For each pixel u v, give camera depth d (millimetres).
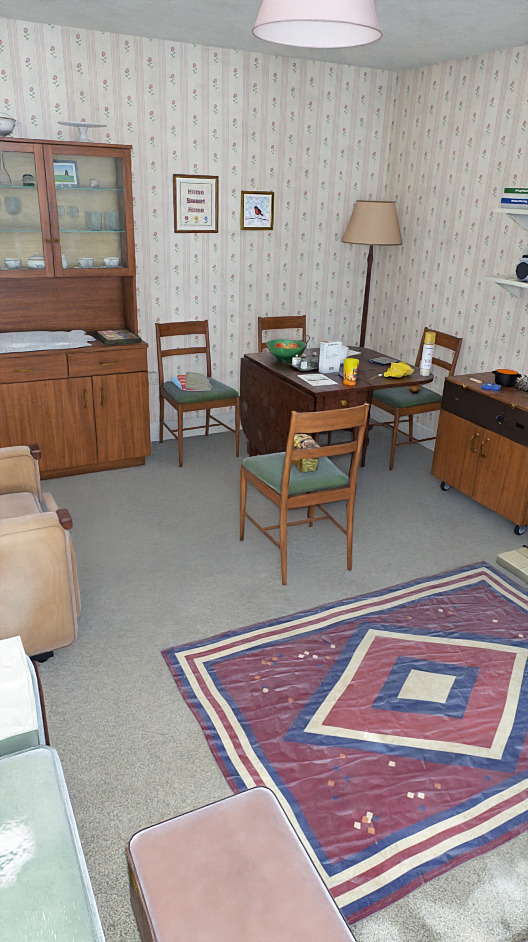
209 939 1238
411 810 1912
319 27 2031
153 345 4313
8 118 3260
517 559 3170
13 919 1182
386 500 3835
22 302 3824
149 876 1350
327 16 1723
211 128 3958
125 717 2212
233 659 2493
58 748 2081
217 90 3891
